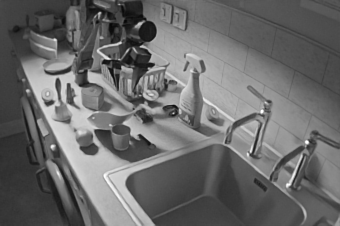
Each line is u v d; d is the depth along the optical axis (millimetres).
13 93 2291
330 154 816
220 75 1165
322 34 757
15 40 1822
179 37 1324
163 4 1341
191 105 1059
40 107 1179
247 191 988
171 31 1363
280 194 865
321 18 743
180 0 1247
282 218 869
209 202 1118
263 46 948
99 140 1011
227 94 1159
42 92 1171
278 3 856
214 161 1072
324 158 838
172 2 1298
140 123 1110
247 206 1000
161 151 986
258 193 945
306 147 755
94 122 989
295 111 902
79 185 872
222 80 1163
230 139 849
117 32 1672
